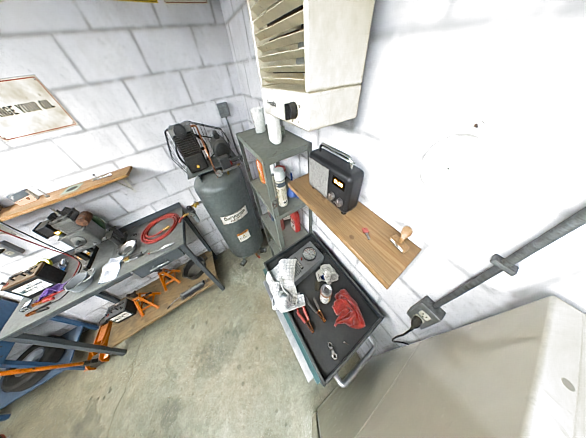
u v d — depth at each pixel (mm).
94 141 1010
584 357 190
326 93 327
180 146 1079
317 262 908
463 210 339
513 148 244
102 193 1172
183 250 1292
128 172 1117
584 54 168
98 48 834
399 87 354
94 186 1006
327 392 1259
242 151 1028
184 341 1555
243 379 1343
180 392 1295
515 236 280
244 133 925
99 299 1570
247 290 1889
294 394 1264
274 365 1401
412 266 524
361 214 578
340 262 999
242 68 1135
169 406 1237
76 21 751
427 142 350
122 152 1125
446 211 371
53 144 908
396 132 402
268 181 721
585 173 196
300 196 680
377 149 471
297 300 831
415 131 363
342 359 656
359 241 499
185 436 1124
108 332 1541
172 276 1726
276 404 1229
